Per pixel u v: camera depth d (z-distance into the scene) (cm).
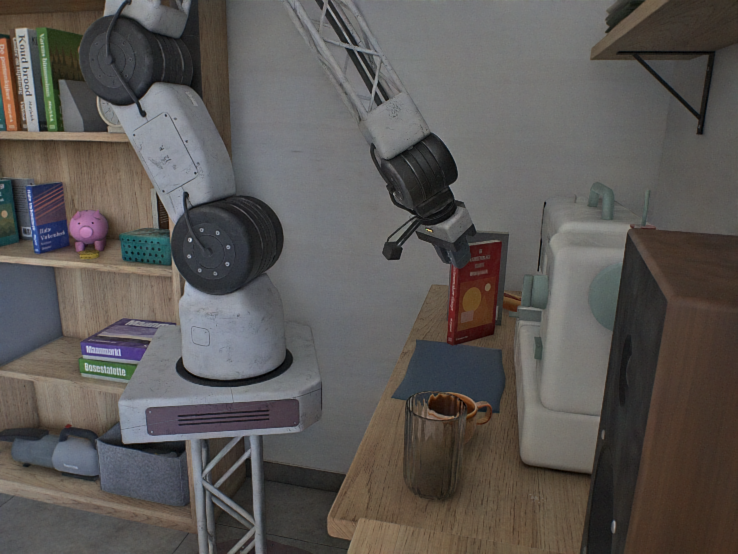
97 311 175.7
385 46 138.7
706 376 20.7
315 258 157.4
